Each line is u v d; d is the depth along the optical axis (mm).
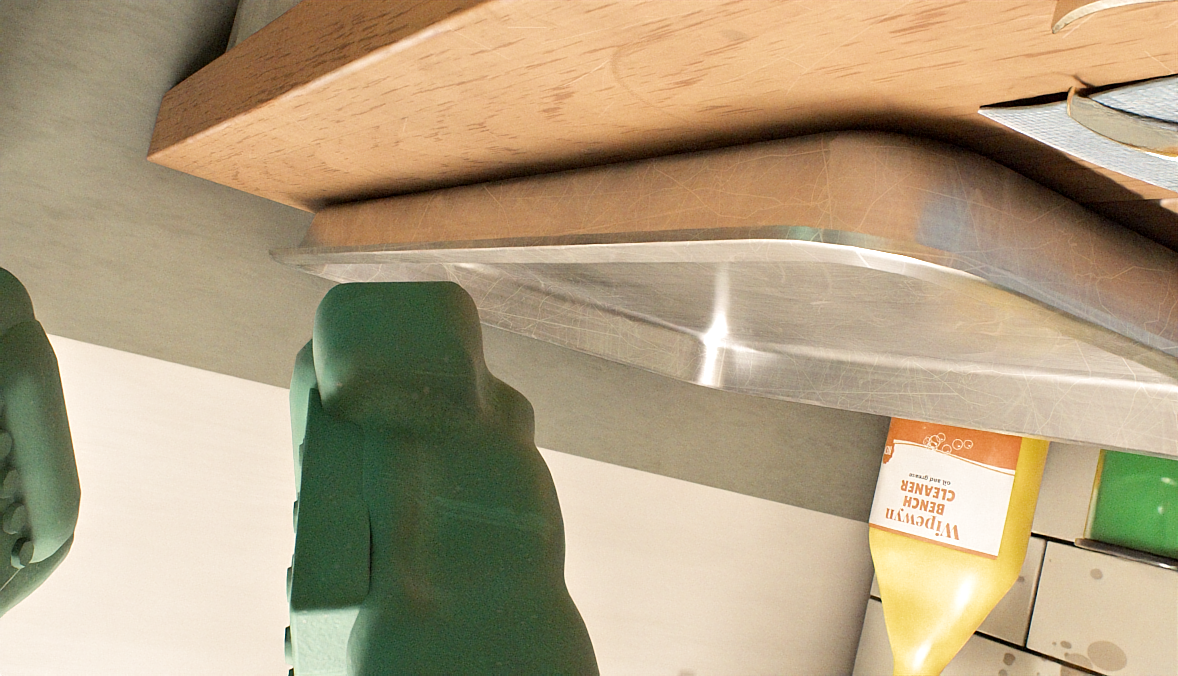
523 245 345
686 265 492
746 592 834
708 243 266
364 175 488
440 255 407
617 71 268
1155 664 688
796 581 858
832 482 871
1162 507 558
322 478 92
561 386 744
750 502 832
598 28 243
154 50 606
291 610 79
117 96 598
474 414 103
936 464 722
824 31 216
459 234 421
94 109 593
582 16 238
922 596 717
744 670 837
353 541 86
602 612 771
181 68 614
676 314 672
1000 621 785
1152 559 553
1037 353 497
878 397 628
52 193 585
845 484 878
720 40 233
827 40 220
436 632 79
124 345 606
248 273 637
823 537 870
